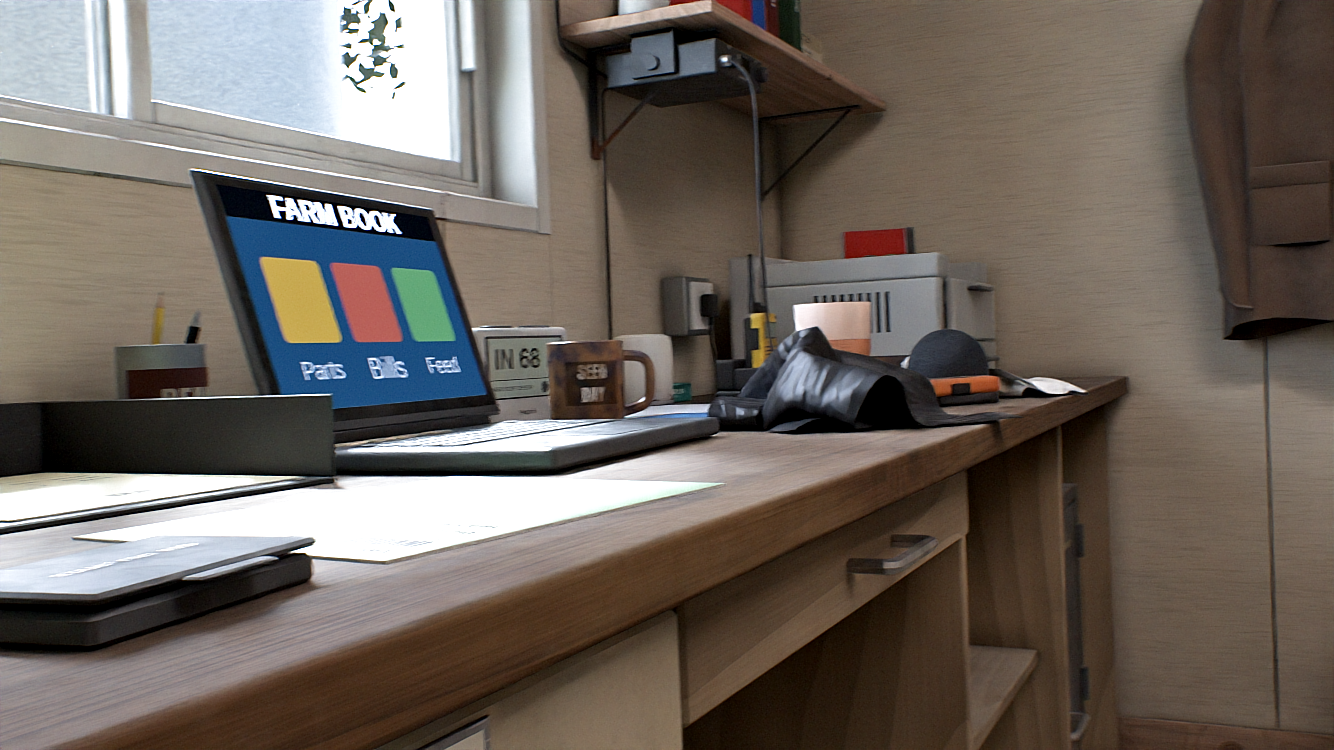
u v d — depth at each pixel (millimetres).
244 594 423
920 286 2071
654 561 526
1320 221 2074
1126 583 2366
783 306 2182
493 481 795
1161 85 2308
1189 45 2165
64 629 360
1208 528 2298
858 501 788
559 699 487
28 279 1036
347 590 439
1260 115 2108
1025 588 1830
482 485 772
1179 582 2324
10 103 1105
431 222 1244
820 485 724
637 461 916
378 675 362
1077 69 2373
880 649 1260
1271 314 2123
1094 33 2357
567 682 493
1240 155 2135
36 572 403
